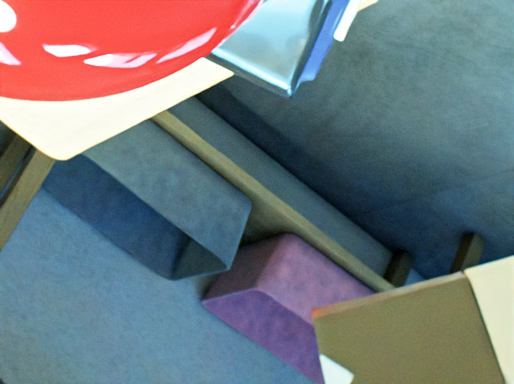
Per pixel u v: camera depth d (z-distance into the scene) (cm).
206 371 210.0
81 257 203.8
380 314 6.5
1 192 194.2
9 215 170.9
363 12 181.8
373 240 236.9
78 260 203.4
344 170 221.4
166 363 206.3
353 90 199.5
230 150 225.0
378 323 6.5
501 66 176.7
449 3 171.0
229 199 195.0
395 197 221.0
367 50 189.0
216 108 224.4
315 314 6.8
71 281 201.5
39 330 195.7
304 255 199.7
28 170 174.6
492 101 184.5
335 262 203.0
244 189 196.4
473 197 208.9
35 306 196.6
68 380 195.6
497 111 185.9
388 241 235.7
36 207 202.1
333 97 203.9
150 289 209.0
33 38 17.0
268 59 22.1
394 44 184.6
